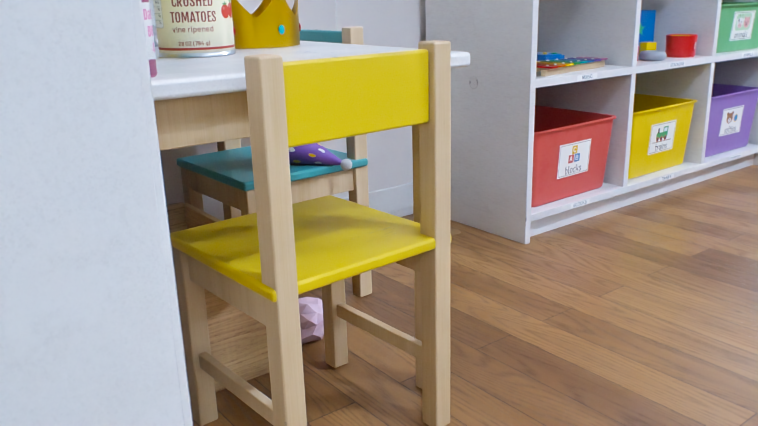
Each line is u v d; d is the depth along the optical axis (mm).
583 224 1820
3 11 403
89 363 479
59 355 465
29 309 447
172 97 700
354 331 1270
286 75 710
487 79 1673
